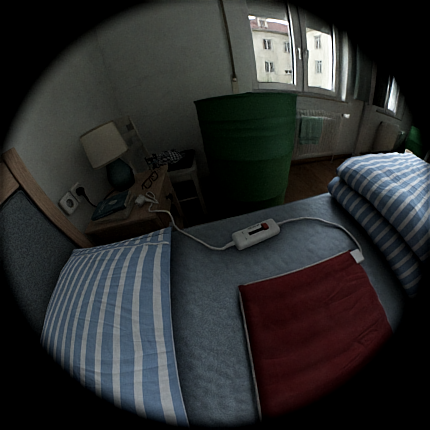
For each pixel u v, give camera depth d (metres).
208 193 1.464
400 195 0.158
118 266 0.234
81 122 0.500
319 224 0.340
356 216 0.284
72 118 0.429
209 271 0.309
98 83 0.587
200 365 0.161
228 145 0.625
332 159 1.562
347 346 0.109
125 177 0.625
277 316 0.192
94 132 0.415
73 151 0.463
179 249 0.366
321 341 0.137
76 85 0.397
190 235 0.385
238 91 1.004
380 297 0.150
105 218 0.477
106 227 0.479
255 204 0.841
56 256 0.281
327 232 0.315
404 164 0.233
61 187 0.391
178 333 0.212
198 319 0.231
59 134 0.363
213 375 0.145
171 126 1.149
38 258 0.212
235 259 0.321
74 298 0.165
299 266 0.274
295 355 0.134
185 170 0.946
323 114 1.106
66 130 0.402
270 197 0.809
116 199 0.522
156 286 0.231
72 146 0.454
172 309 0.251
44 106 0.246
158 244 0.315
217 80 0.923
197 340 0.199
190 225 1.180
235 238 0.335
